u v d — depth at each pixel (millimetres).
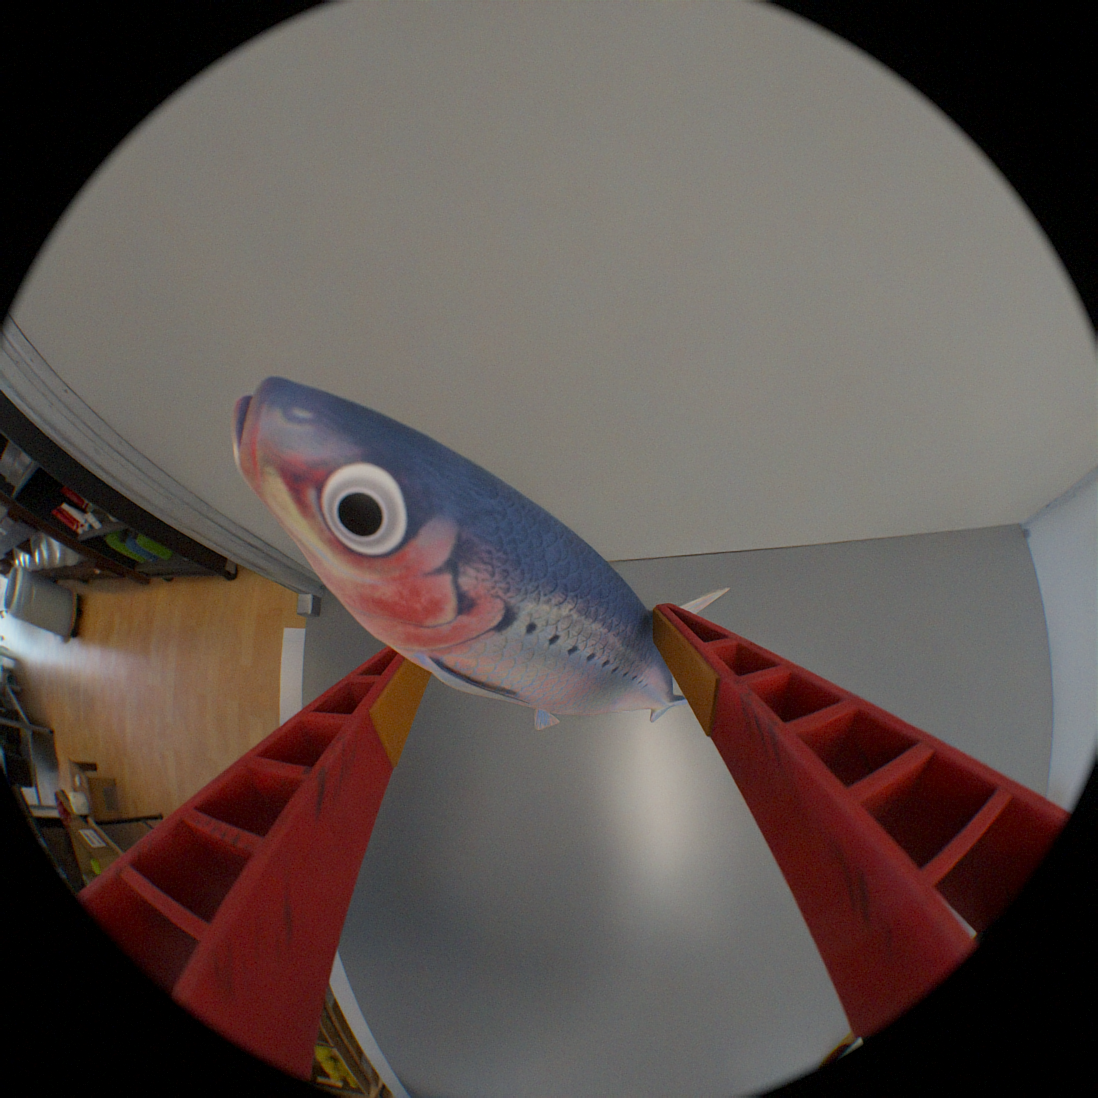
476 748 258
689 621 87
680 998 143
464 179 55
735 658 70
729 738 54
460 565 54
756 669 64
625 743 257
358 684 68
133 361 65
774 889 190
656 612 94
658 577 308
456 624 61
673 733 259
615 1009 144
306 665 281
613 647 90
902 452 159
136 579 959
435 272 79
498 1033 127
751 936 170
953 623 269
